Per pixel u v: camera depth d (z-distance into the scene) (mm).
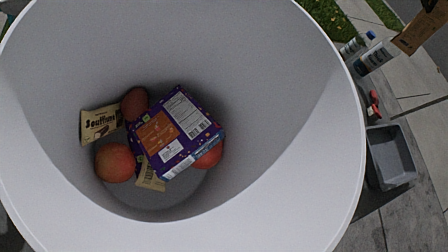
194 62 343
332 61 138
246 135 291
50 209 117
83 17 217
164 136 338
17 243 345
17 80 149
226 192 269
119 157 352
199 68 348
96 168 368
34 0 151
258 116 262
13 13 242
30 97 170
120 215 255
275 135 219
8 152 113
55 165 190
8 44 134
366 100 506
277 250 97
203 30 278
